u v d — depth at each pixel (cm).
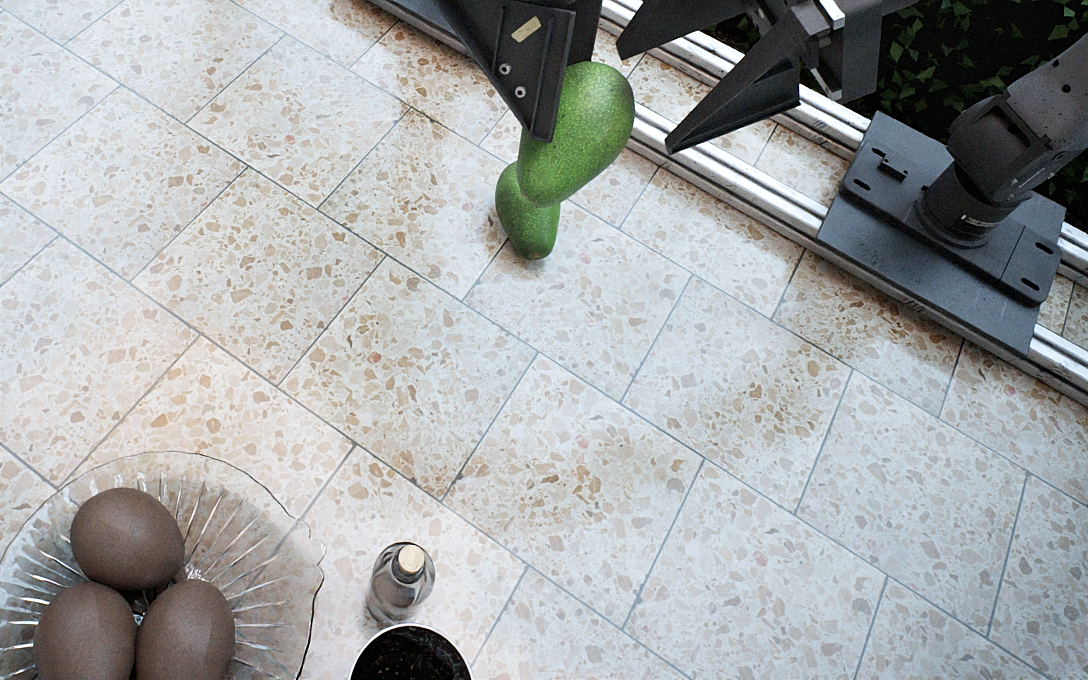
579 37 56.3
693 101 97.7
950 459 77.8
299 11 98.0
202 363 74.3
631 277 84.1
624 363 79.1
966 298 82.9
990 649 69.3
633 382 78.1
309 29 96.7
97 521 59.6
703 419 77.0
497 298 81.1
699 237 87.6
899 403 80.2
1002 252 85.2
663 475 73.8
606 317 81.4
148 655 57.1
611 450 74.5
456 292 81.0
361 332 77.6
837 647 68.0
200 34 94.4
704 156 90.1
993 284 84.1
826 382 80.5
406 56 96.2
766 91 49.6
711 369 79.8
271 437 71.6
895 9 48.7
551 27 49.9
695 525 71.8
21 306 75.2
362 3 99.9
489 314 80.1
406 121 91.2
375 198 85.6
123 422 70.8
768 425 77.4
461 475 71.8
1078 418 81.6
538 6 49.8
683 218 88.7
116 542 59.2
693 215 89.0
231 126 88.2
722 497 73.4
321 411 73.3
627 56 56.1
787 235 88.5
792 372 80.6
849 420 78.6
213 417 71.9
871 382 81.0
